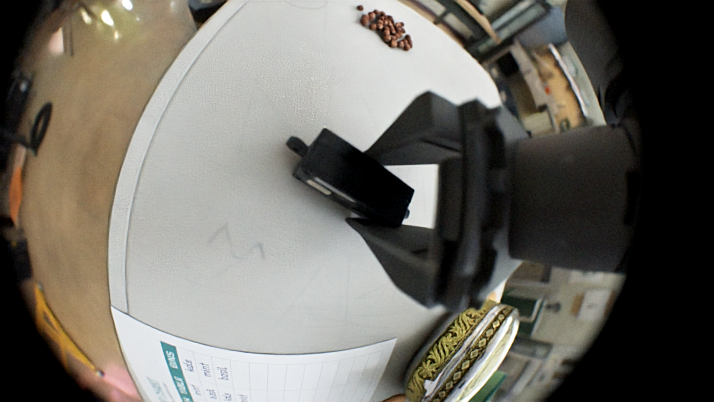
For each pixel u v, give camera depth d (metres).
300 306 0.113
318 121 0.145
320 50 0.162
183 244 0.100
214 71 0.128
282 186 0.128
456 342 0.095
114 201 0.085
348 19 0.188
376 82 0.173
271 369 0.090
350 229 0.135
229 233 0.111
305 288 0.117
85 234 0.434
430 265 0.053
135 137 0.100
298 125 0.140
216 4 0.648
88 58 0.520
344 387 0.097
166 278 0.089
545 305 0.446
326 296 0.120
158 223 0.096
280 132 0.135
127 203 0.089
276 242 0.119
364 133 0.155
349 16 0.190
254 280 0.109
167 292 0.086
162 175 0.104
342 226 0.134
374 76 0.174
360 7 0.193
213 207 0.111
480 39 0.523
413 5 1.833
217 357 0.081
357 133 0.153
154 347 0.062
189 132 0.115
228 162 0.120
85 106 0.526
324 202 0.134
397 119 0.084
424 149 0.080
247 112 0.131
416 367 0.101
